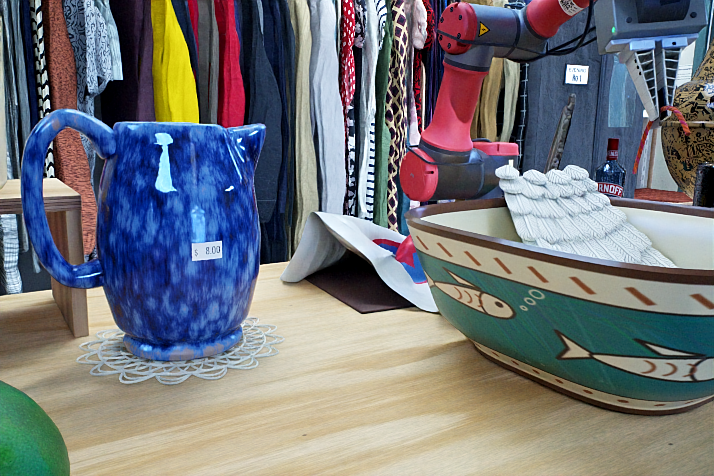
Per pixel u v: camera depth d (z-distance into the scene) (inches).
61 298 21.59
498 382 16.92
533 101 75.62
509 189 21.48
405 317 22.25
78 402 15.33
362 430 14.19
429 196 40.96
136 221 16.38
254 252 18.24
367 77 71.27
